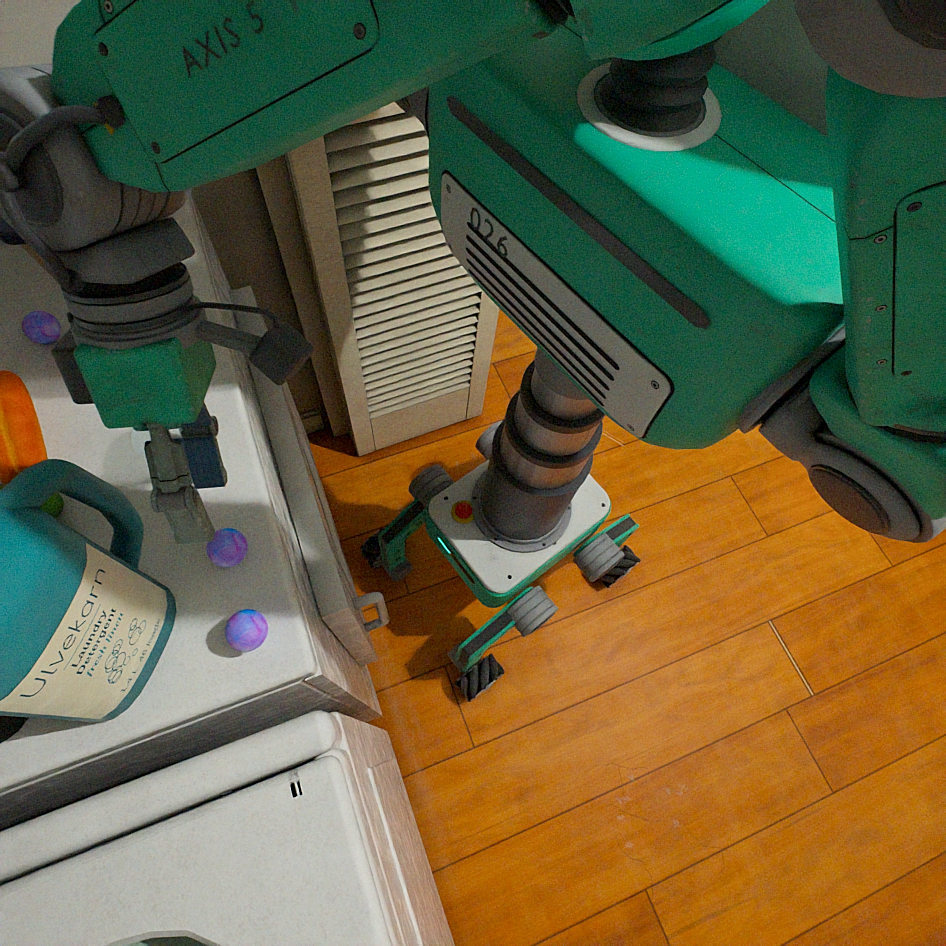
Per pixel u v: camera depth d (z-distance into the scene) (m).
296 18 0.178
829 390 0.355
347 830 0.453
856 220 0.208
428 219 0.991
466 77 0.440
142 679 0.486
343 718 0.589
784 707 1.376
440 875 1.211
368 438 1.536
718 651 1.427
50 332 0.624
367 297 1.086
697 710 1.367
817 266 0.342
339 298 1.051
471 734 1.329
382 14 0.170
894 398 0.299
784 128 0.396
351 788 0.493
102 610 0.404
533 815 1.264
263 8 0.180
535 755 1.315
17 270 0.687
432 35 0.169
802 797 1.296
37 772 0.470
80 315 0.292
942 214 0.199
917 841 1.265
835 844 1.258
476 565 1.084
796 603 1.484
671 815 1.272
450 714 1.345
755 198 0.365
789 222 0.357
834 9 0.141
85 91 0.220
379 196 0.895
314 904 0.432
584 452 0.823
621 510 1.577
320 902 0.432
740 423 0.446
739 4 0.287
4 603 0.321
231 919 0.426
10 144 0.228
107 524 0.558
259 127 0.205
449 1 0.162
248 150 0.212
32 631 0.343
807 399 0.399
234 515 0.567
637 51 0.318
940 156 0.182
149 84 0.208
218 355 0.645
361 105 0.194
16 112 0.227
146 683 0.495
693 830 1.261
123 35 0.201
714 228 0.353
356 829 0.457
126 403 0.315
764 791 1.298
